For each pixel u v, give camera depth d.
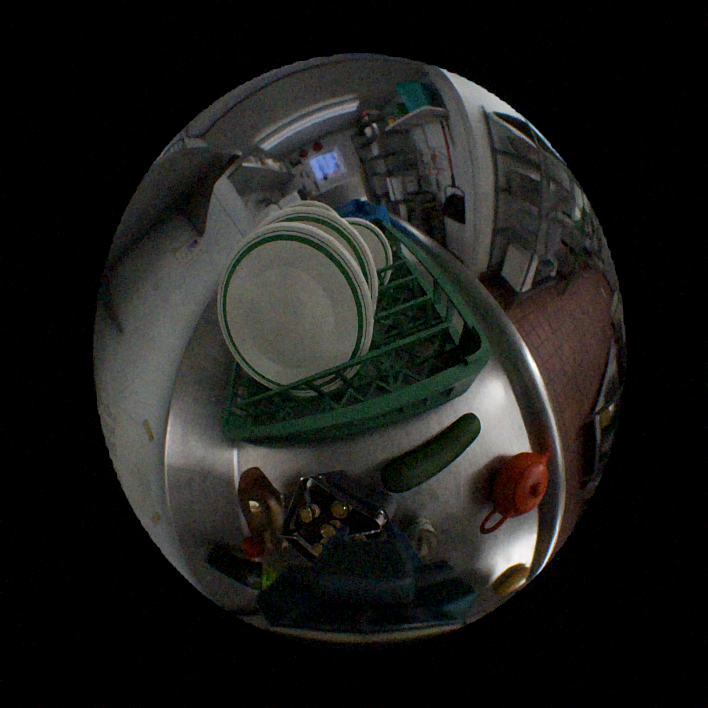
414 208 1.371
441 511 0.137
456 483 0.150
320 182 1.941
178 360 0.226
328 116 0.547
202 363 0.283
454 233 1.356
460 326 0.257
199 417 0.229
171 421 0.144
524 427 0.134
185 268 0.252
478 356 0.132
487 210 0.663
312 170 1.708
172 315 0.213
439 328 0.180
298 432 0.181
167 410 0.150
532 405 0.127
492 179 0.437
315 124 0.684
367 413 0.161
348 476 0.210
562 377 0.507
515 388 0.166
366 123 0.746
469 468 0.153
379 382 0.246
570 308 0.564
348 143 1.335
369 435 0.233
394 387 0.233
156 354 0.151
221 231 0.420
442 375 0.150
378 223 0.418
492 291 1.161
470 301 0.262
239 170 0.391
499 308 0.199
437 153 0.678
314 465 0.235
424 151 0.815
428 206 1.286
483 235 0.836
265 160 0.719
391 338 0.271
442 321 0.248
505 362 0.190
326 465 0.229
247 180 0.623
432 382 0.151
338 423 0.167
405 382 0.252
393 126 0.586
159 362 0.159
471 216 0.800
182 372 0.211
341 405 0.250
